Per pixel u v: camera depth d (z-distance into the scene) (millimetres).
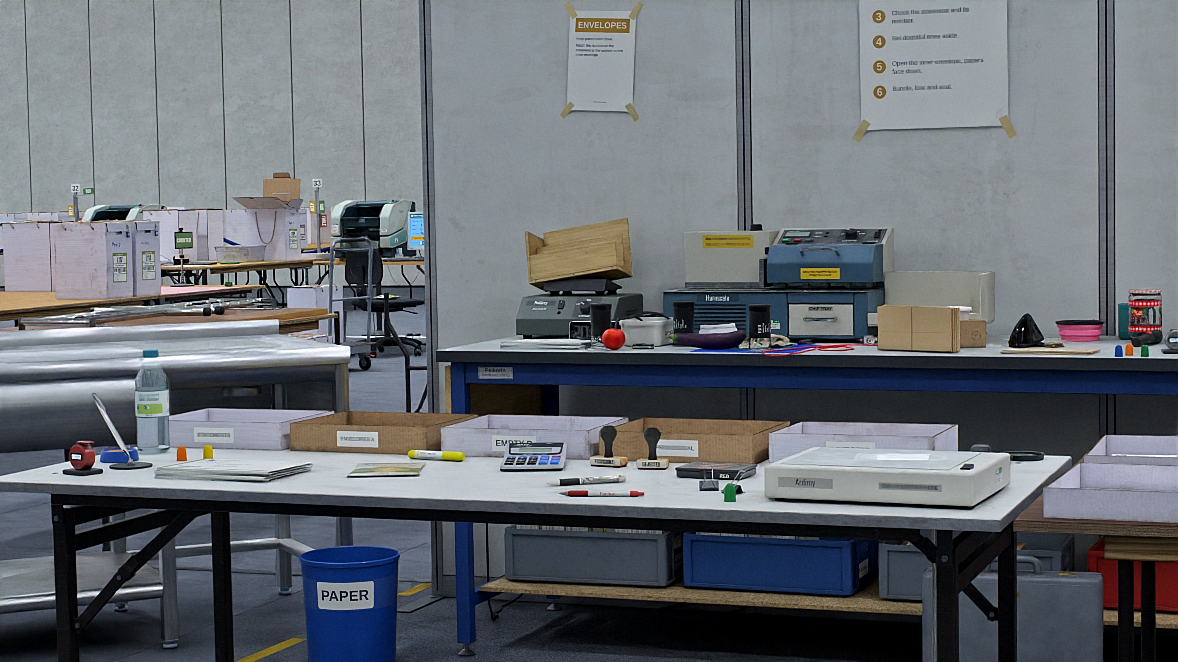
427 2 6462
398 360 16080
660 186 6238
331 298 14780
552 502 3385
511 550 5825
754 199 6138
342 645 5531
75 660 3856
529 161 6381
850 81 6014
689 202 6209
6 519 8347
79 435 5743
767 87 6102
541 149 6365
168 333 6518
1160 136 5719
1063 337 5602
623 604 6366
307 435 4118
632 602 6355
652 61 6221
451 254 6494
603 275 6066
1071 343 5501
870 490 3278
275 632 6085
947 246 5947
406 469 3781
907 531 3205
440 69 6465
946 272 5742
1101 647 5019
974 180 5907
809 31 6046
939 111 5922
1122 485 3383
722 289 5877
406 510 3504
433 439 4048
